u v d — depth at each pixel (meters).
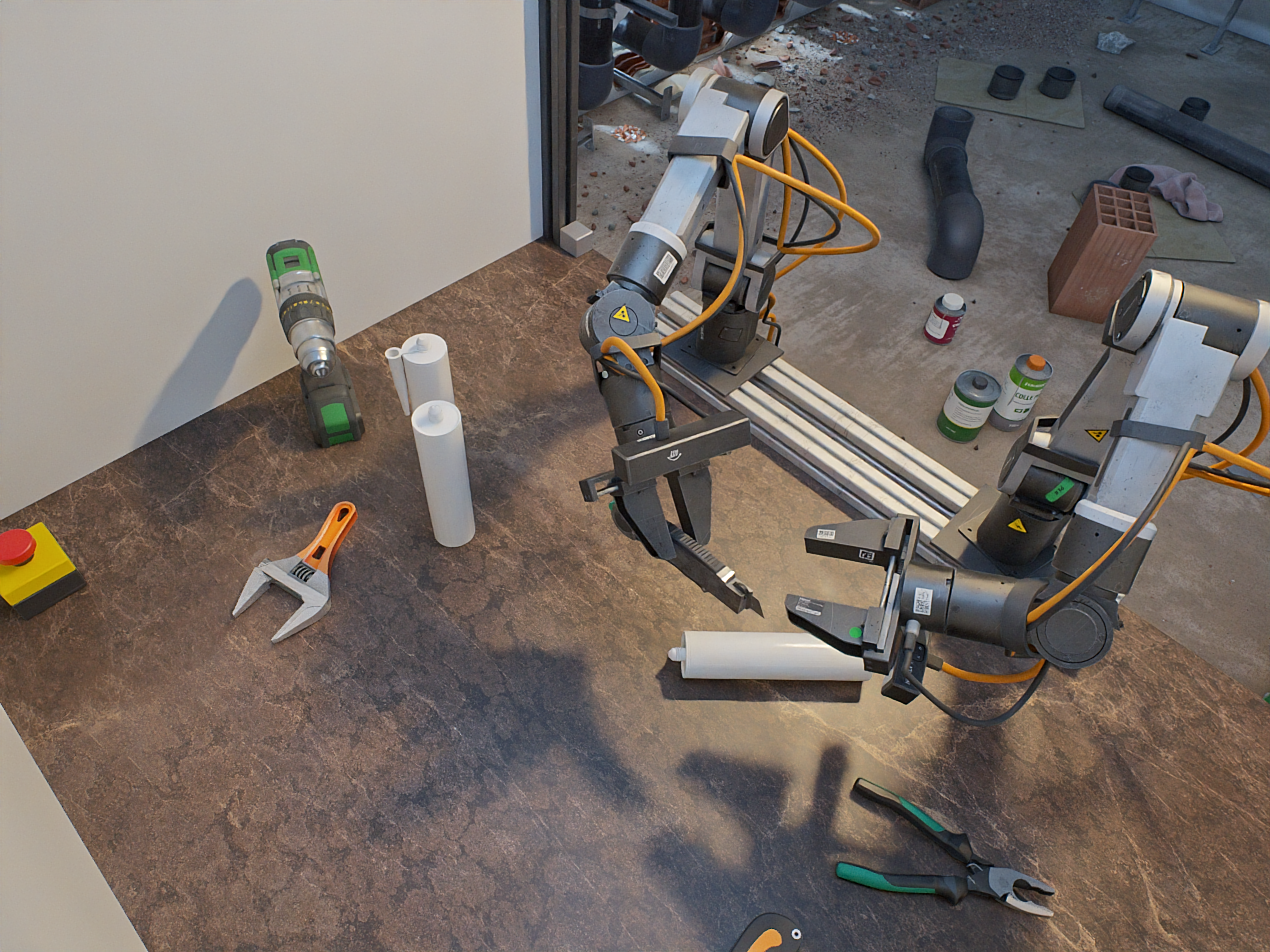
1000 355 2.378
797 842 0.844
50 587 0.942
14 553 0.908
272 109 0.974
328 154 1.058
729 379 1.179
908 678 0.705
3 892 0.532
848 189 2.856
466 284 1.346
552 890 0.805
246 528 1.038
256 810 0.835
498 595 1.000
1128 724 0.942
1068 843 0.858
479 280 1.354
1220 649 1.828
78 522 1.031
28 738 0.866
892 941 0.793
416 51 1.063
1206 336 0.653
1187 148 3.150
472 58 1.129
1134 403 0.671
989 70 3.444
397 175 1.151
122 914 0.761
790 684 0.949
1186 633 1.848
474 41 1.116
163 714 0.889
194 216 0.981
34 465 1.017
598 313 0.774
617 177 2.824
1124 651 0.999
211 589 0.984
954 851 0.832
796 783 0.881
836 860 0.835
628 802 0.859
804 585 1.032
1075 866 0.844
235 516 1.048
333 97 1.019
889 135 3.090
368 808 0.842
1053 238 2.744
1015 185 2.928
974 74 3.416
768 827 0.852
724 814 0.857
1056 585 0.685
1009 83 3.244
